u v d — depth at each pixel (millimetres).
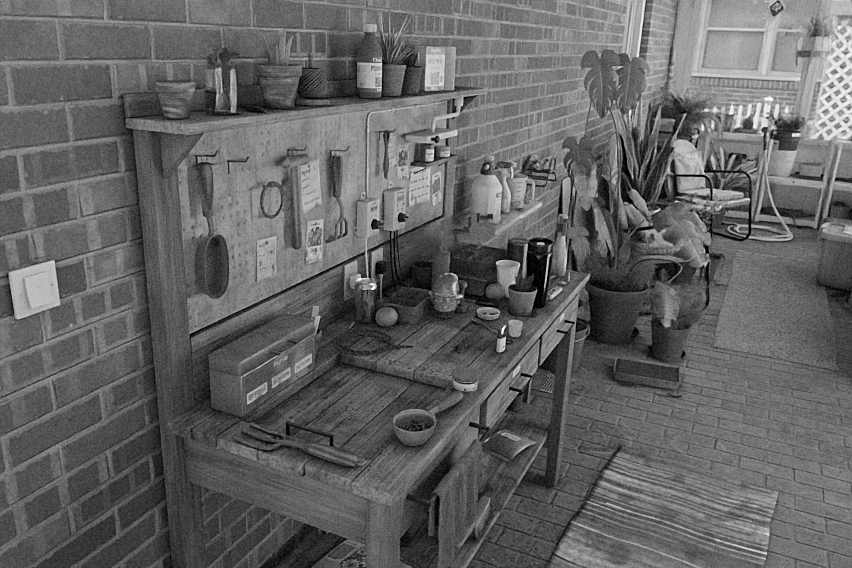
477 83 2981
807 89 7380
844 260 5359
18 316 1246
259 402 1641
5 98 1171
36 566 1382
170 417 1588
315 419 1655
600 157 5423
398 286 2469
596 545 2560
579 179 3857
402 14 2312
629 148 5075
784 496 2895
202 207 1547
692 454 3170
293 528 2239
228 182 1636
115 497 1537
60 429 1379
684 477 2984
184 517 1676
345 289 2160
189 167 1517
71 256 1335
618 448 3197
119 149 1398
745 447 3241
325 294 2077
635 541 2591
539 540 2586
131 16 1367
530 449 2720
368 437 1589
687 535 2633
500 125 3318
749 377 3939
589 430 3341
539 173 4037
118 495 1544
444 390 1749
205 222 1589
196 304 1607
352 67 2098
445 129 2519
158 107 1442
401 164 2394
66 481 1412
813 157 7532
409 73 2183
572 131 4532
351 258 2207
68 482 1417
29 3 1180
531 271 2267
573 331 2717
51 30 1224
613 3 4964
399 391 1800
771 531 2680
